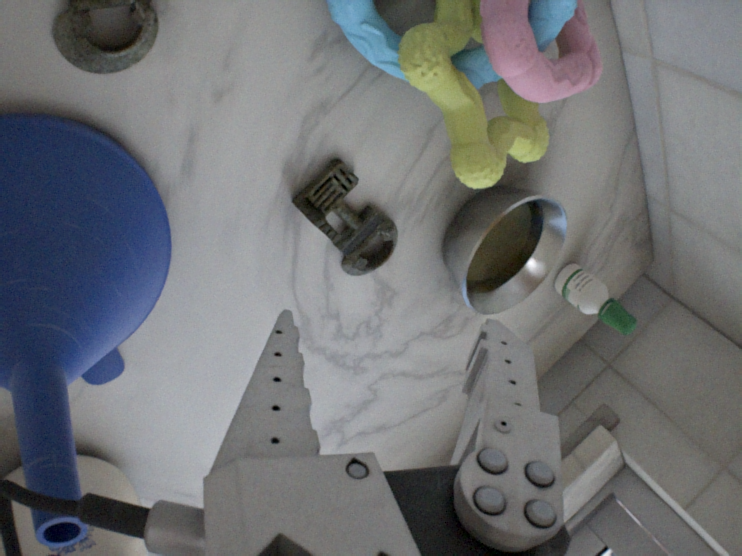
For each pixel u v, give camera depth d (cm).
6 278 14.0
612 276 44.9
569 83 20.1
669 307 50.4
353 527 8.8
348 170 24.8
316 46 20.4
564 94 20.7
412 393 38.5
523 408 11.7
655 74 28.9
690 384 45.9
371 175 25.6
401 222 28.4
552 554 9.4
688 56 25.3
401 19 21.5
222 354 27.2
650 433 45.8
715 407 43.8
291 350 13.7
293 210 24.5
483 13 18.2
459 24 19.4
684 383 46.3
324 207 24.6
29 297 14.2
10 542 9.2
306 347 30.1
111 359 23.4
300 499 9.0
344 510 9.0
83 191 16.4
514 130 22.1
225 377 28.2
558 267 39.2
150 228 19.4
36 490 10.8
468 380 16.1
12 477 22.7
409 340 34.7
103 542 22.0
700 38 23.6
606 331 52.8
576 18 21.9
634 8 25.9
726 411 43.1
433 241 30.5
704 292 43.9
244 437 10.7
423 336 35.2
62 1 14.8
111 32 16.2
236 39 18.7
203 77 18.9
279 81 20.6
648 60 28.4
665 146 33.6
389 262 29.7
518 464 10.2
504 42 17.7
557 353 47.6
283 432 11.1
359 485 9.5
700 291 44.5
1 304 13.8
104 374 23.7
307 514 8.8
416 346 35.5
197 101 19.3
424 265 31.3
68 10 15.1
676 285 48.1
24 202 14.9
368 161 25.1
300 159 23.1
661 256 46.6
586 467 42.9
